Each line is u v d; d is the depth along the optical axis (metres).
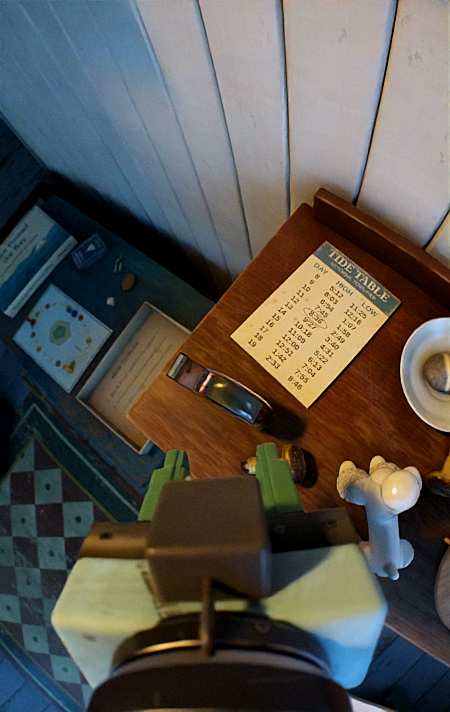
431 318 0.348
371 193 0.327
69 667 1.121
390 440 0.331
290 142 0.341
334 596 0.085
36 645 1.161
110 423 0.805
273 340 0.368
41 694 1.103
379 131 0.251
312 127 0.300
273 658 0.067
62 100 0.573
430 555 0.298
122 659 0.073
